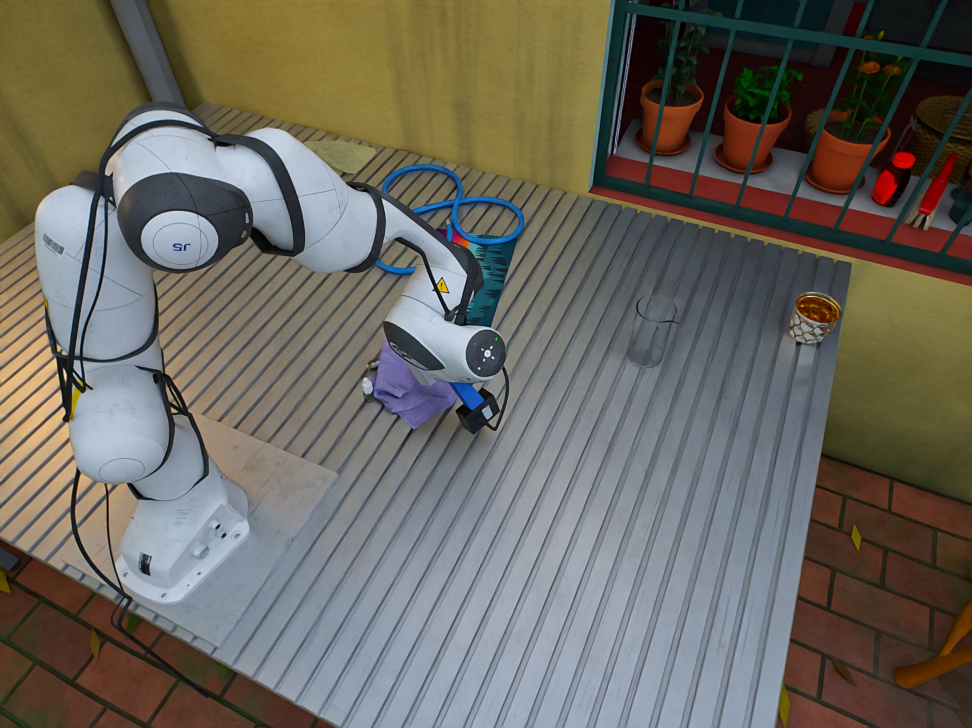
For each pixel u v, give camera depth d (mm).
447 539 1111
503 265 1533
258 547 1083
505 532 1104
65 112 1897
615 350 1359
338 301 1472
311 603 1034
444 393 1278
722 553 1071
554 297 1472
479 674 961
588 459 1192
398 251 1578
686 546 1080
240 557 1072
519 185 1740
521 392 1295
